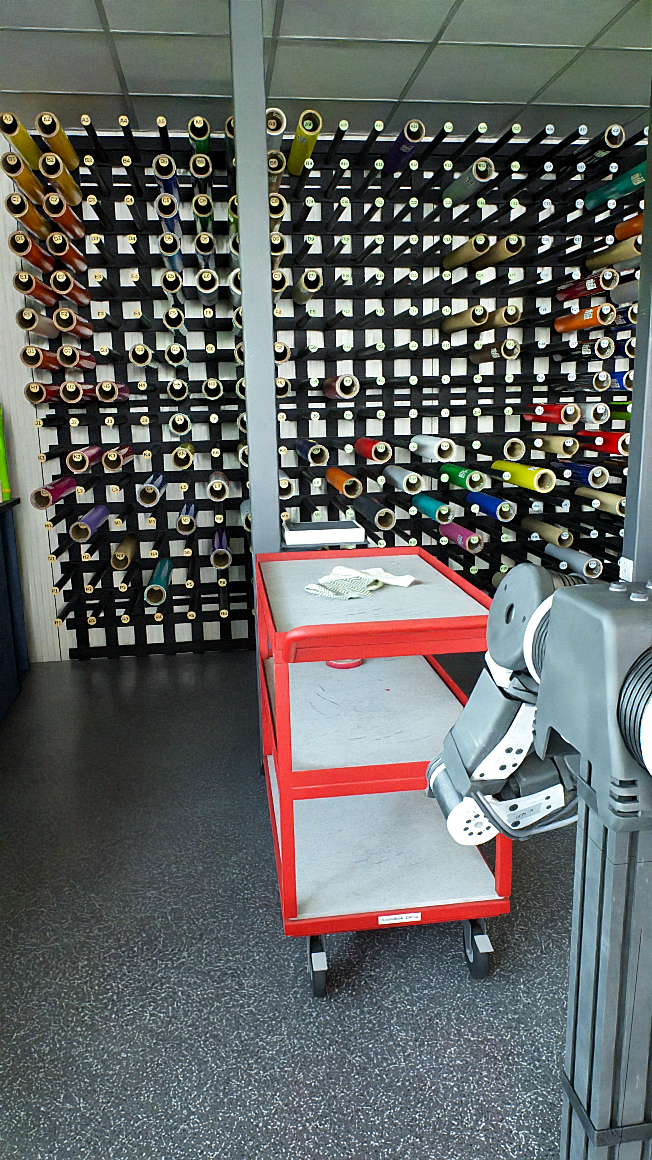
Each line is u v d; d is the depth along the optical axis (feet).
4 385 13.319
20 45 9.628
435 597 6.693
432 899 6.180
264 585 7.374
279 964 6.546
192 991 6.268
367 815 7.445
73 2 8.627
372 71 10.628
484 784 2.540
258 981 6.360
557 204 13.740
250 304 8.459
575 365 14.502
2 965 6.607
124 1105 5.264
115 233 12.870
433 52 10.084
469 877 6.451
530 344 12.685
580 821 2.130
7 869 7.975
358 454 13.905
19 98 11.285
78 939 6.907
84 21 9.061
